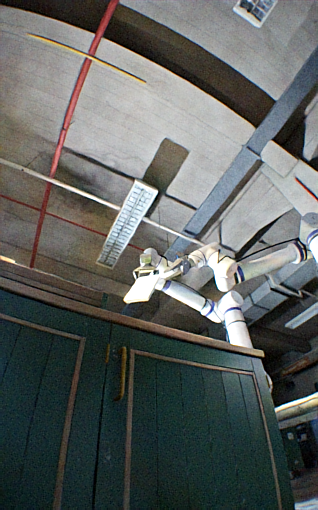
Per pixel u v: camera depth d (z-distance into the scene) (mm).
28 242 3659
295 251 1277
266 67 2012
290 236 3571
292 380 6121
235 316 1540
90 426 441
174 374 628
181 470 454
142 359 615
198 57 1999
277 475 521
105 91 2237
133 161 2790
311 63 1655
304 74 1738
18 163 2755
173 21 1763
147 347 642
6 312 517
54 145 2625
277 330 5648
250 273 1321
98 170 2864
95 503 340
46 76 2090
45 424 408
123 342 618
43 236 3578
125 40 1892
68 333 562
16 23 1483
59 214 3305
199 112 2124
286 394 6109
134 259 3924
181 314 4497
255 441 583
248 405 663
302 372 5944
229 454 526
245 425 608
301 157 2265
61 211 3271
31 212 3271
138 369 589
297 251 1269
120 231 2865
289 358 6512
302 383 5804
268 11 1290
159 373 609
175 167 2842
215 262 1267
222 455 517
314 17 1555
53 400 447
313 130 2172
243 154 2343
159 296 4515
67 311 600
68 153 2701
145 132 2550
